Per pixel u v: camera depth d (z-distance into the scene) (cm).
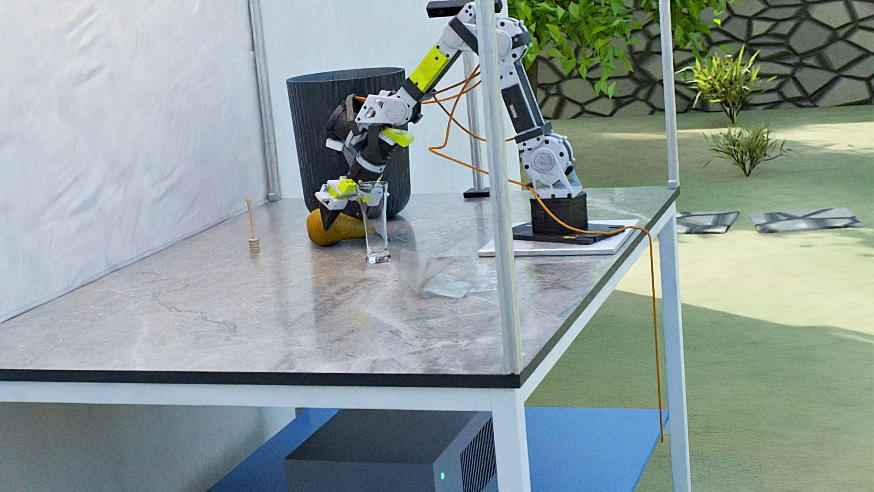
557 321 212.4
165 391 207.0
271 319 229.0
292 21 374.3
